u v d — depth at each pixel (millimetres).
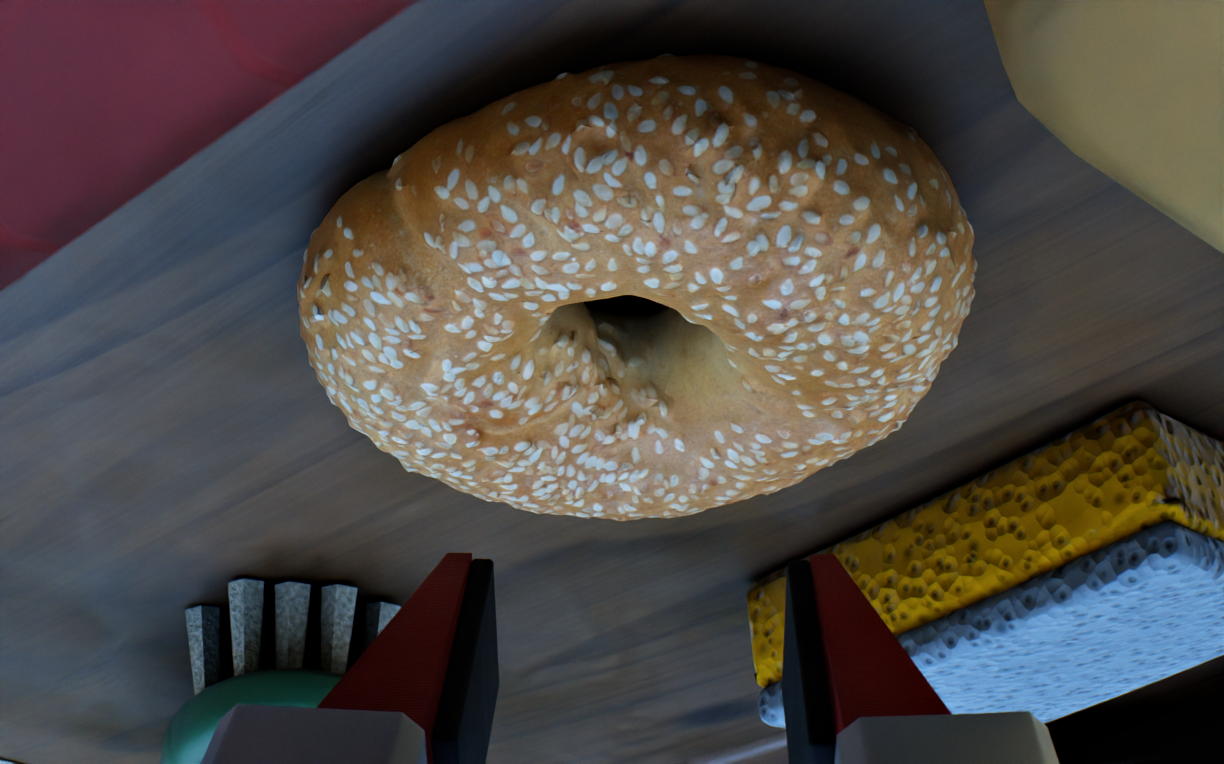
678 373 210
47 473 269
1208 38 100
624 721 393
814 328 180
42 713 385
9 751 417
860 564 288
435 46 181
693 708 386
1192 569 239
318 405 249
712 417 208
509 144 177
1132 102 105
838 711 107
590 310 217
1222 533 250
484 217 177
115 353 235
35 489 274
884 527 288
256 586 305
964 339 238
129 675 358
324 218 198
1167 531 238
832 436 202
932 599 271
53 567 304
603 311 220
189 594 315
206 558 299
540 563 303
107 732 398
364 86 186
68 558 300
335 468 268
